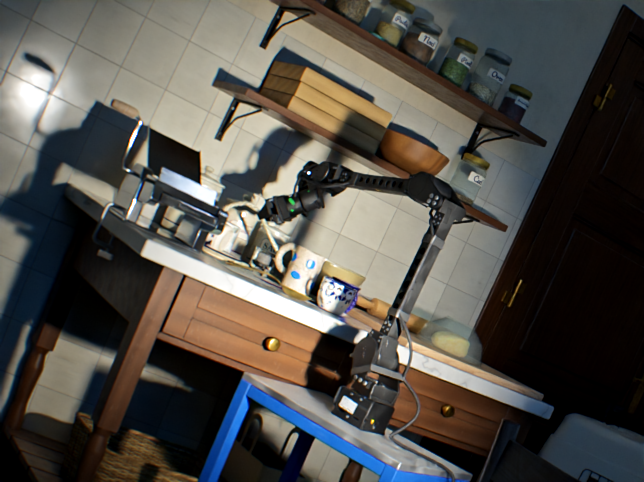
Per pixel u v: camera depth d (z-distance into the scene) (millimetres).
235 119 3105
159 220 3057
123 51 2914
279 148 3274
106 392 2405
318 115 3071
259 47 3166
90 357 3028
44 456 2762
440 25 3524
